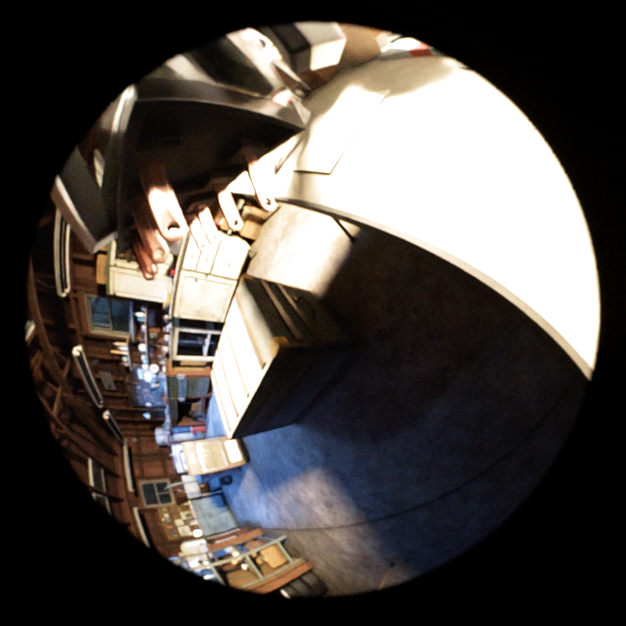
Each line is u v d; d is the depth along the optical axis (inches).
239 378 30.20
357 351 34.72
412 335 28.79
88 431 58.59
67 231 22.12
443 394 23.03
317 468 38.73
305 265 52.64
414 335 28.52
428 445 22.40
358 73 4.80
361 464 30.50
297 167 7.04
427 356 26.28
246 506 70.22
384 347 32.41
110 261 48.29
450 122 2.25
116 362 82.62
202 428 134.23
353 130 4.66
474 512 10.77
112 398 89.84
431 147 2.78
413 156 3.16
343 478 32.59
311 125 7.13
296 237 58.17
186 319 102.91
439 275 26.20
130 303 73.45
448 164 2.54
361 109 4.43
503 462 11.86
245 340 29.53
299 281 53.72
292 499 43.37
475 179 2.16
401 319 30.68
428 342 26.52
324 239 48.10
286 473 47.37
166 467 107.55
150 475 89.07
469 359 21.06
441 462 19.68
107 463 61.16
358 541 23.14
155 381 86.12
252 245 86.30
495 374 17.50
